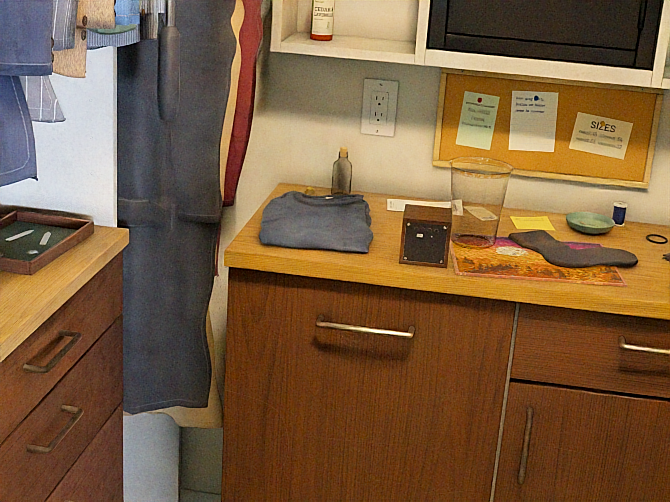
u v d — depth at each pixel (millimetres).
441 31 1986
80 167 1868
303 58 2198
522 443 1917
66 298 1634
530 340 1854
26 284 1618
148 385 2043
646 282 1856
